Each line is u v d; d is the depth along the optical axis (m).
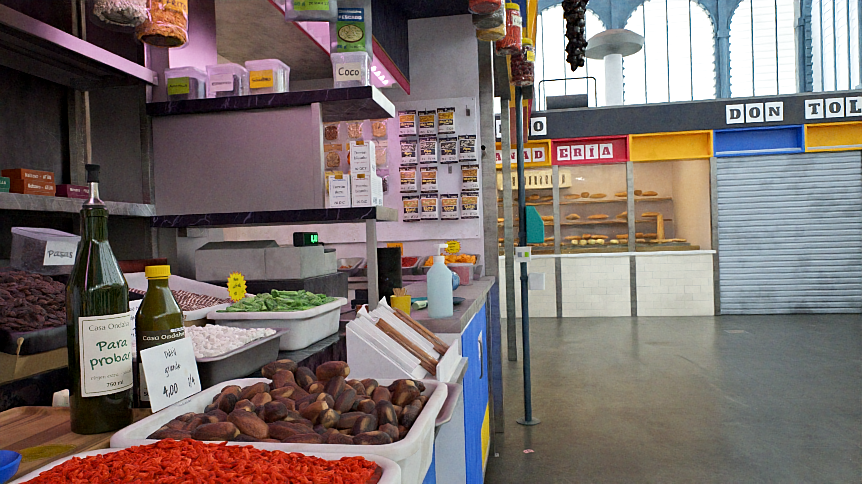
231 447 0.572
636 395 4.018
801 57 12.943
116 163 1.928
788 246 7.536
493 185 3.320
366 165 1.665
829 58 12.071
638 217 9.897
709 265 7.668
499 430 3.341
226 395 0.721
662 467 2.775
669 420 3.463
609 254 7.850
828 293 7.470
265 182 1.728
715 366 4.797
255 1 2.342
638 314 7.824
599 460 2.886
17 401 0.853
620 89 8.567
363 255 3.451
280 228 3.511
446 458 1.615
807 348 5.390
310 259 1.867
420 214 3.371
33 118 1.797
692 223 8.676
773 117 7.469
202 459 0.517
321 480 0.497
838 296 7.460
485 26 2.518
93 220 0.756
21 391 0.860
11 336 0.861
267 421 0.684
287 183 1.717
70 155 1.915
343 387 0.760
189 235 1.910
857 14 10.663
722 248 7.665
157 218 1.754
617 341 6.049
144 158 1.873
